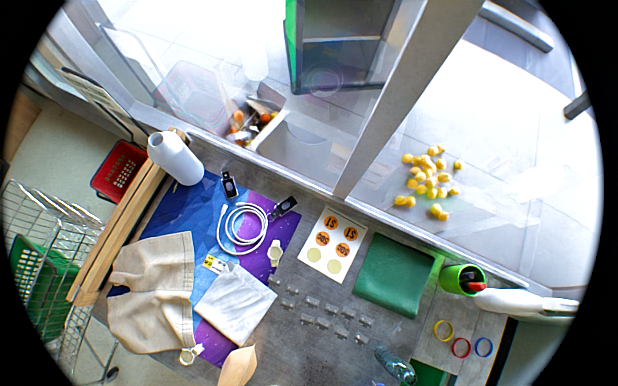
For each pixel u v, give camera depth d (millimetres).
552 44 2251
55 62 870
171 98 885
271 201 766
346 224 752
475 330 673
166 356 635
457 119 1896
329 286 702
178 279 690
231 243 727
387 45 1429
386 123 442
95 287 645
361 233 746
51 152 1732
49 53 802
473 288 603
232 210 753
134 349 633
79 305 601
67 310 964
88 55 847
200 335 654
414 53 299
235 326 660
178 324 646
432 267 723
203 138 766
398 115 410
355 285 693
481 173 1772
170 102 924
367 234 746
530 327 1275
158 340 642
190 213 749
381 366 644
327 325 670
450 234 868
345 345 659
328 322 674
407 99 371
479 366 643
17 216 1578
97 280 643
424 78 324
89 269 631
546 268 743
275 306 683
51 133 1779
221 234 733
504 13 2322
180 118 1038
